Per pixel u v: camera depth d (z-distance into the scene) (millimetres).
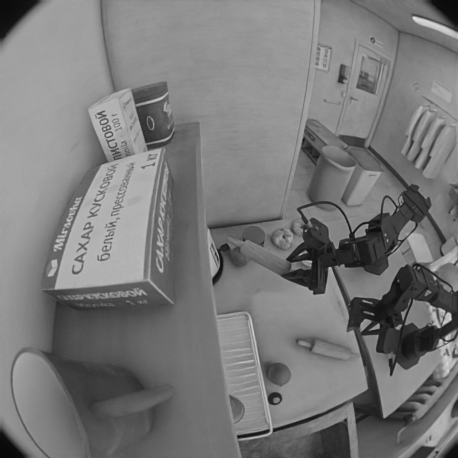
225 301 587
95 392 56
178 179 258
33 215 125
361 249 315
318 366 447
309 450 373
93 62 179
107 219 141
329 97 2266
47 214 150
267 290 608
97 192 165
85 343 124
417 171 2024
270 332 525
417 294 224
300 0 158
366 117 2530
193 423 94
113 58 225
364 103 2292
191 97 362
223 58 294
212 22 215
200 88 347
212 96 369
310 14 190
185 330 142
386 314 260
